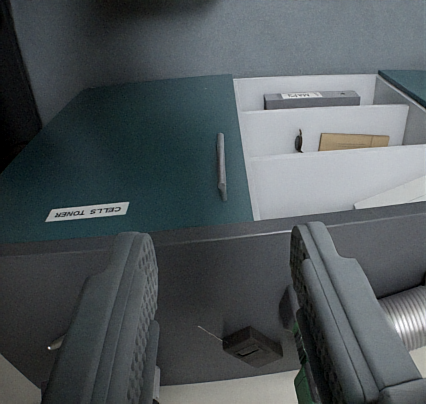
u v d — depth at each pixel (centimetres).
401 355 7.0
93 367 6.0
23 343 47.3
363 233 46.5
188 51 109.2
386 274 53.3
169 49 107.4
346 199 79.3
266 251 44.7
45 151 63.6
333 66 122.8
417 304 50.4
